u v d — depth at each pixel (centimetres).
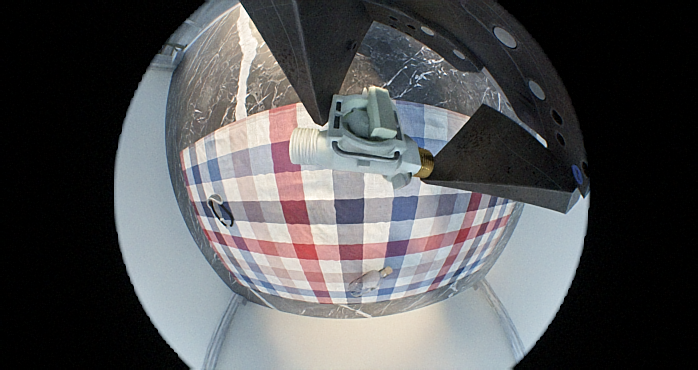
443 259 25.8
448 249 24.5
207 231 22.2
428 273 27.5
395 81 13.4
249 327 25.8
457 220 21.5
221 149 15.4
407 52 11.4
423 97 14.0
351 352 24.7
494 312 19.5
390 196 19.2
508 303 15.8
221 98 12.1
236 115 13.8
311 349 24.6
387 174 7.9
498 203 20.8
